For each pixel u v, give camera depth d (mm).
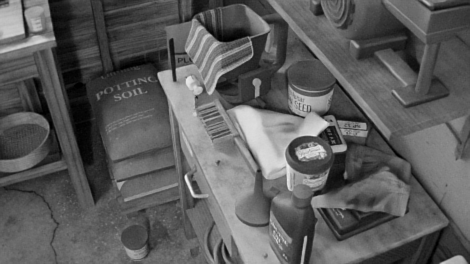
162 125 2116
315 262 1142
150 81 2303
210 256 1858
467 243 1195
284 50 1583
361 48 961
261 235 1197
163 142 2104
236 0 2340
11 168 2062
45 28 1742
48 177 2411
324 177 1235
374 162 1350
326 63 995
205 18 1480
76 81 2577
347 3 915
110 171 2370
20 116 2258
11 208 2273
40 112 2493
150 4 2461
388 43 977
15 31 1689
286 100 1543
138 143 2077
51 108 1888
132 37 2539
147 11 2481
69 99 2625
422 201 1261
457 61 984
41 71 1777
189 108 1520
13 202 2299
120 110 2164
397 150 1407
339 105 1526
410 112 875
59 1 2275
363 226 1184
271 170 1312
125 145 2065
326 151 1233
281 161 1326
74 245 2134
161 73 1643
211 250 1894
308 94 1401
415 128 860
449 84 931
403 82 912
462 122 1116
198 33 1433
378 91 916
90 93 2319
